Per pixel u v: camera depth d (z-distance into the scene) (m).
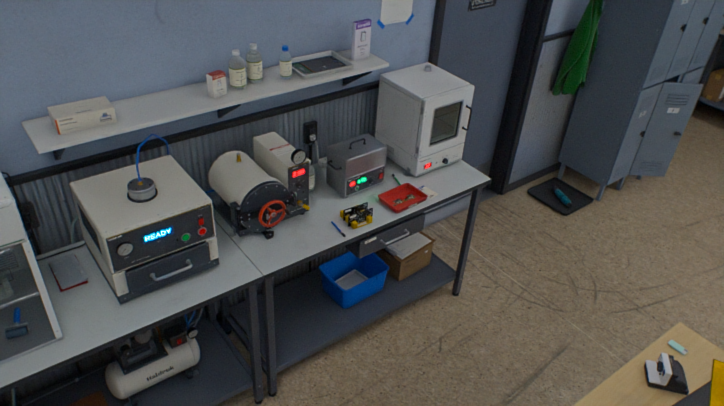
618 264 4.161
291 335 3.246
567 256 4.200
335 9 2.929
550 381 3.306
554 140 4.874
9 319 2.260
